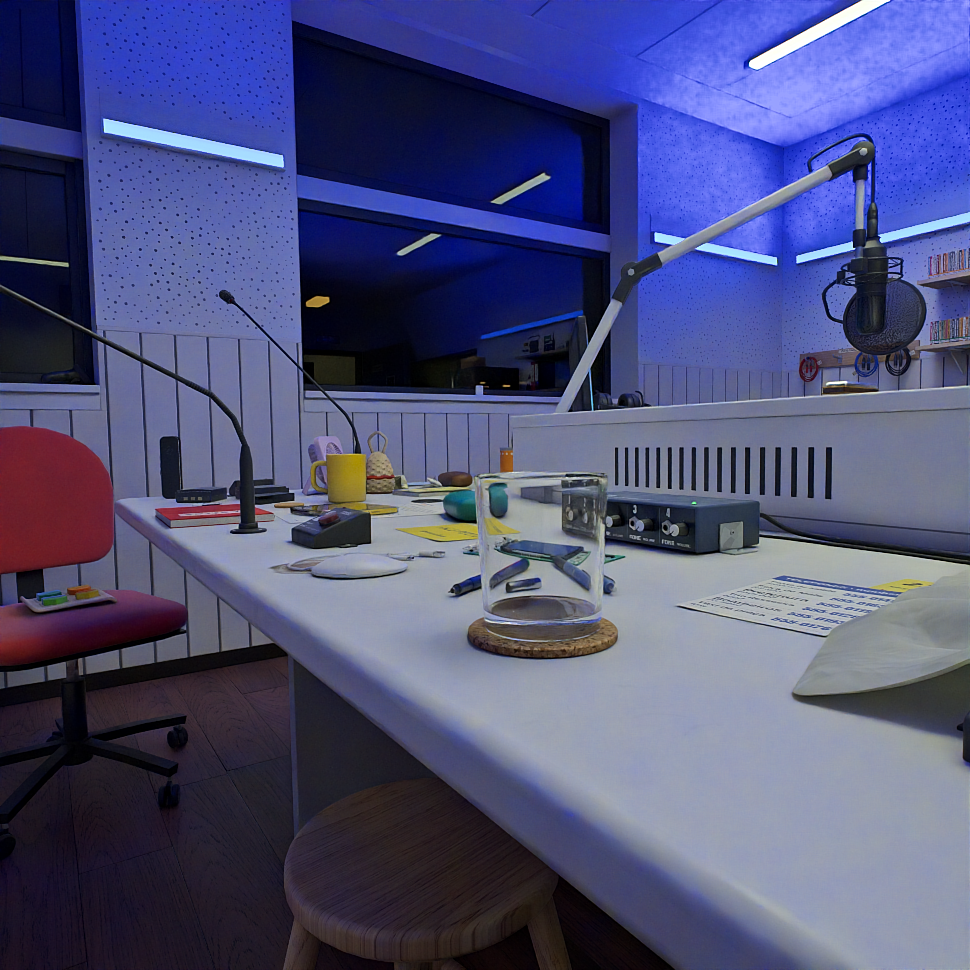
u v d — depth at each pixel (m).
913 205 3.879
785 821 0.216
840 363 4.252
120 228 2.510
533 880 0.684
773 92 3.759
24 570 1.911
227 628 2.771
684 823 0.216
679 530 0.703
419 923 0.626
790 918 0.174
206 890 1.386
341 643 0.423
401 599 0.530
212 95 2.656
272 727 2.178
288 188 2.825
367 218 3.242
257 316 2.782
